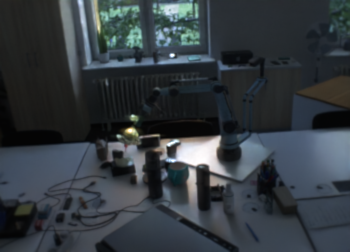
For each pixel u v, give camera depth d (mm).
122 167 2131
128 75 4436
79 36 4255
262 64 2387
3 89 4276
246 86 4023
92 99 4558
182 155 2342
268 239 1551
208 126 2603
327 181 1961
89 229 1679
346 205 1754
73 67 4084
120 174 2144
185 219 1486
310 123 3133
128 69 4407
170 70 4409
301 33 4221
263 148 2326
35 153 2476
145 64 4251
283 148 2348
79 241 1609
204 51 4560
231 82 4007
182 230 1409
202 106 4584
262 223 1652
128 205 1873
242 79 3993
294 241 1526
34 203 1791
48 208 1773
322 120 2608
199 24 4418
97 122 4679
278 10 4123
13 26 3783
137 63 4322
